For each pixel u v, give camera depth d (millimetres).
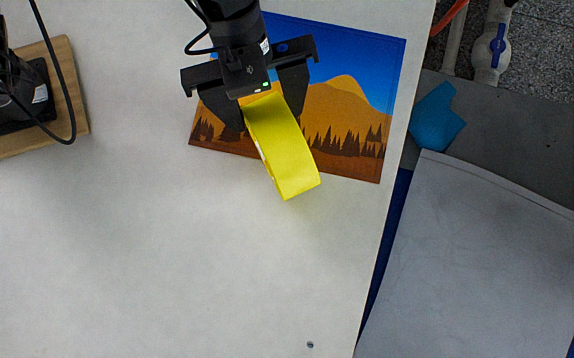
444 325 1265
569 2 1645
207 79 694
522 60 1617
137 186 838
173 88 862
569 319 1317
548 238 1364
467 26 1636
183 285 814
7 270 821
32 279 818
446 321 1267
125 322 807
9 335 806
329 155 841
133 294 813
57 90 849
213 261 819
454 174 1423
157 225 829
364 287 810
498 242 1329
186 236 826
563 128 1480
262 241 823
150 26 879
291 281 813
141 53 872
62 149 849
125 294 813
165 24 879
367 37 870
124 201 835
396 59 864
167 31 877
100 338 803
